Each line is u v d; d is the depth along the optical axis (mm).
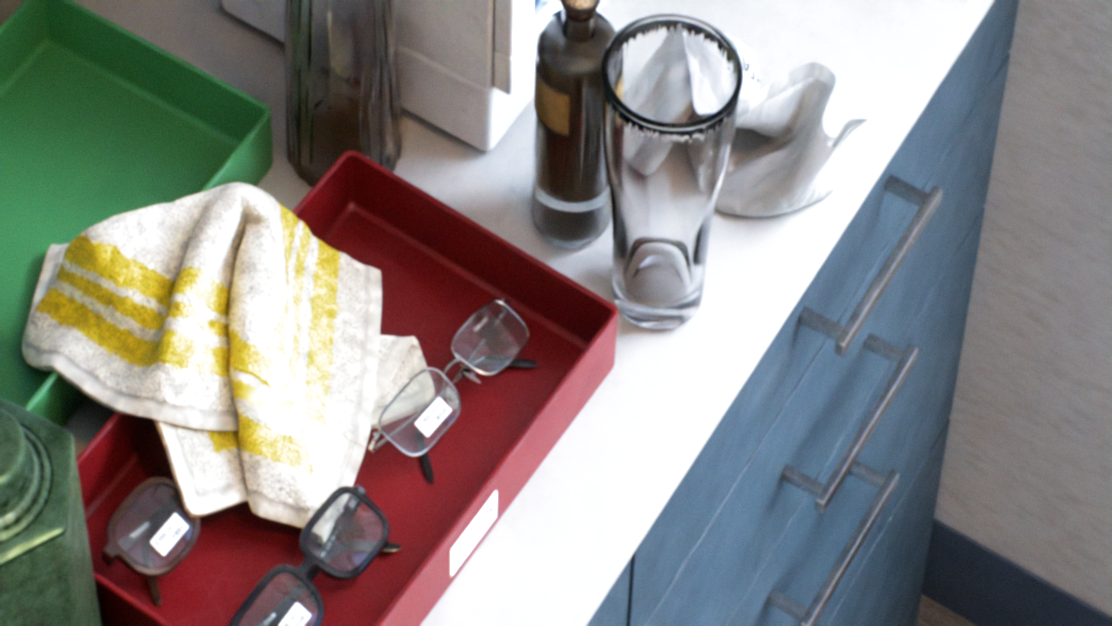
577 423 1894
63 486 1620
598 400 1906
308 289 1913
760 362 2057
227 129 2023
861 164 2041
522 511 1849
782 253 1989
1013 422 2792
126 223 1859
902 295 2348
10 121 2030
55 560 1613
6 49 2036
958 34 2138
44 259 1955
